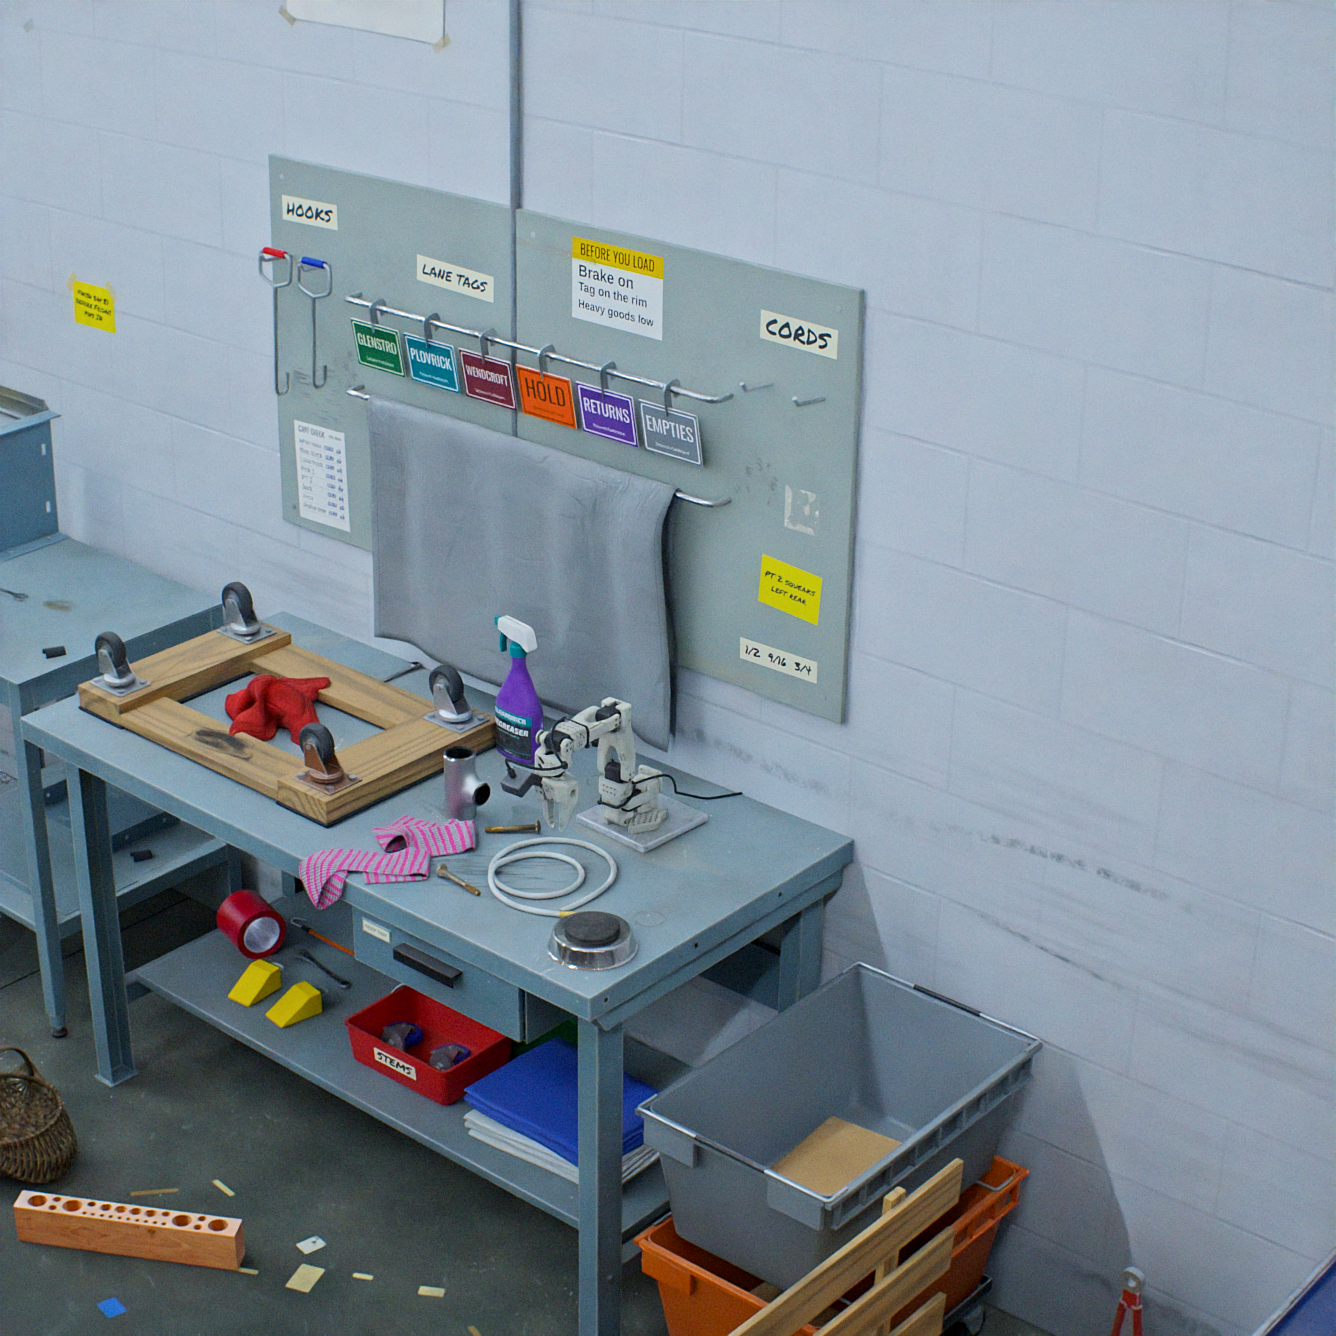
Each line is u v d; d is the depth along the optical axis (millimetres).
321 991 5124
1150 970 4106
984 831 4252
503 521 4664
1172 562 3833
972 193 3862
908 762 4318
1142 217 3674
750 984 4714
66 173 5385
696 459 4347
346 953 5261
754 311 4208
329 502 5101
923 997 4362
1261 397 3637
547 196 4460
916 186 3928
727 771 4613
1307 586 3685
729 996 4799
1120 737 4003
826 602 4306
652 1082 4843
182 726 4765
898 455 4124
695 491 4426
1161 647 3896
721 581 4453
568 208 4435
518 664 4648
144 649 5245
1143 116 3616
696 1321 4167
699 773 4663
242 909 5207
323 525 5138
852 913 4516
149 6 5026
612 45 4247
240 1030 4984
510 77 4400
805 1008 4345
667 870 4347
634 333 4404
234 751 4670
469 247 4607
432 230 4658
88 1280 4612
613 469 4475
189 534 5483
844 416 4152
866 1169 4271
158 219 5218
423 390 4811
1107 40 3613
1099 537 3910
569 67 4328
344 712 4896
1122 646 3945
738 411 4302
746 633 4452
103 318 5450
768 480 4306
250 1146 5026
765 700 4495
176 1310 4542
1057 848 4159
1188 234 3631
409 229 4698
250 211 5011
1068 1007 4248
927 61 3836
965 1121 4131
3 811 5714
